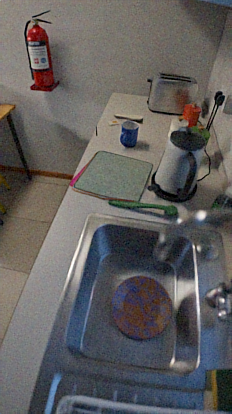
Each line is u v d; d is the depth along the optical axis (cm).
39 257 60.7
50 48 125.2
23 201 189.7
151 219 72.1
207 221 29.9
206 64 120.5
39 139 180.9
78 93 146.2
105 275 75.6
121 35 115.6
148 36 114.1
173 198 76.2
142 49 120.0
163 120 118.7
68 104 153.4
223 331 49.8
